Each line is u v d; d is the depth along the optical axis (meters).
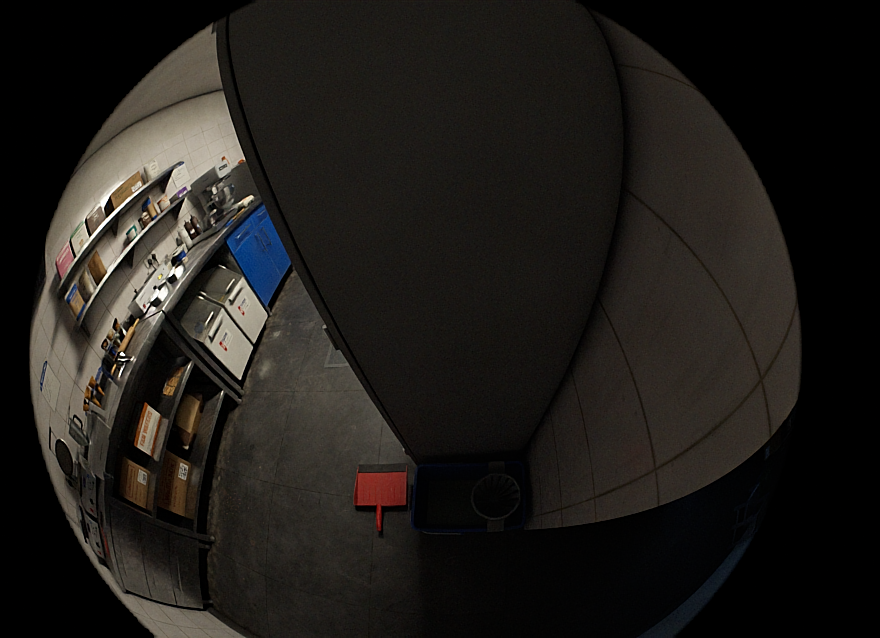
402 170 0.237
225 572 0.855
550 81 0.125
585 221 0.258
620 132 0.145
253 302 1.796
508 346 0.458
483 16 0.063
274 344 1.902
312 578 0.895
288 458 1.332
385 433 1.352
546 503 0.636
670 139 0.081
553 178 0.223
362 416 1.431
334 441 1.364
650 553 0.595
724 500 0.435
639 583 0.500
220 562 0.897
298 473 1.271
